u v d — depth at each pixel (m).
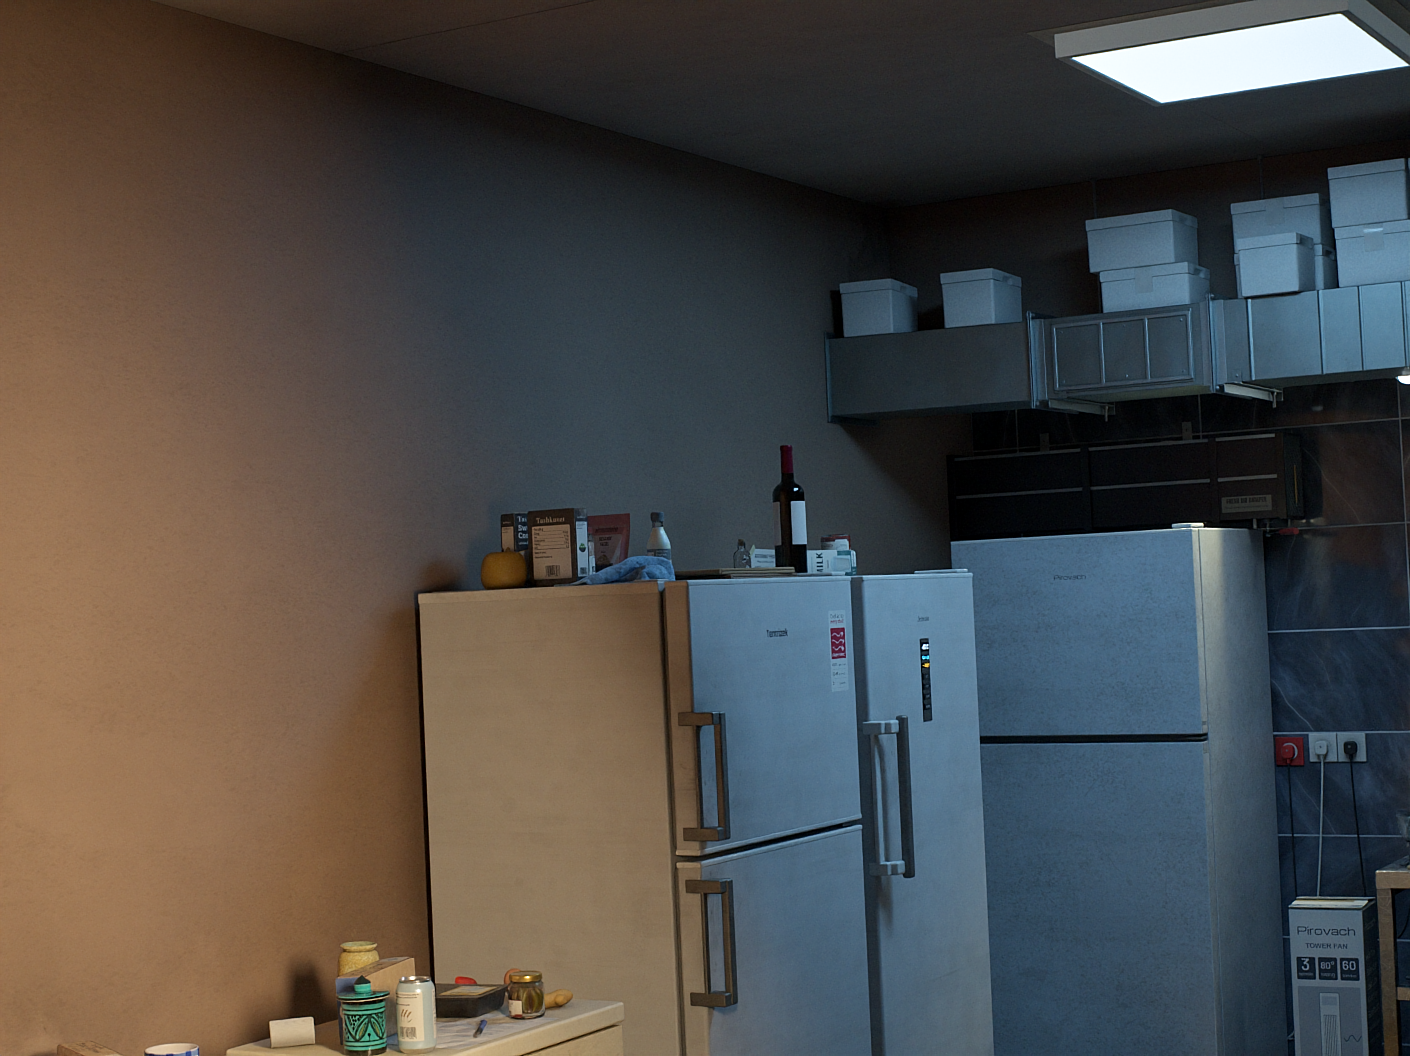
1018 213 6.714
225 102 4.418
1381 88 5.497
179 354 4.272
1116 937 6.397
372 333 4.770
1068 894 6.471
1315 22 4.608
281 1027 3.907
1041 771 6.515
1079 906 6.454
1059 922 6.484
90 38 4.116
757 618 4.683
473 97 5.125
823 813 4.882
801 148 5.946
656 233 5.772
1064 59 4.836
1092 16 4.691
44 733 3.933
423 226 4.941
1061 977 6.479
